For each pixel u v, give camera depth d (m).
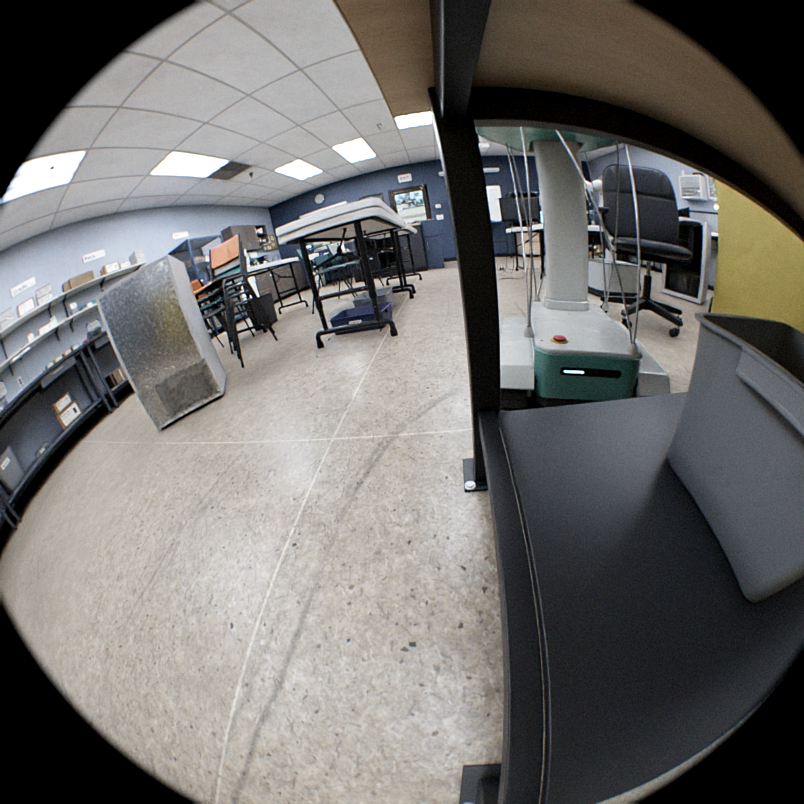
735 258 0.620
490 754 0.125
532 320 0.766
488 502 0.518
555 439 0.343
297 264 6.244
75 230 0.949
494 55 0.104
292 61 0.802
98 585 0.286
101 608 0.228
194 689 0.173
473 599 0.356
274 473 0.691
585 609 0.157
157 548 0.457
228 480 0.686
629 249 0.951
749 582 0.073
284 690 0.225
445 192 5.198
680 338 0.990
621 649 0.112
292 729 0.162
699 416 0.187
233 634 0.303
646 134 0.155
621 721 0.054
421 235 4.232
